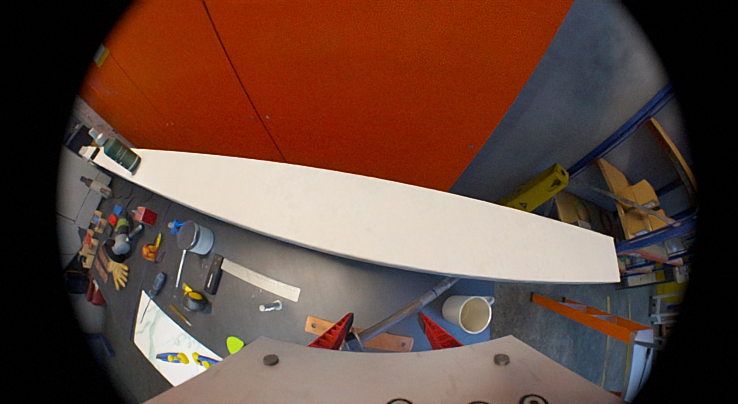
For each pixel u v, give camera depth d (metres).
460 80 0.237
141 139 0.542
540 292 1.168
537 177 0.729
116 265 0.287
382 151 0.454
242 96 0.325
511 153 0.833
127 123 0.392
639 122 0.256
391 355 0.056
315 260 0.420
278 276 0.396
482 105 0.266
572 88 0.389
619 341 0.749
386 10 0.160
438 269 0.115
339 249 0.119
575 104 0.435
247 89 0.306
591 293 1.107
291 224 0.124
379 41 0.206
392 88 0.283
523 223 0.132
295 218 0.127
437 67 0.228
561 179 0.578
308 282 0.396
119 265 0.291
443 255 0.119
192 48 0.184
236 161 0.149
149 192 0.473
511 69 0.188
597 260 0.115
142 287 0.306
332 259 0.424
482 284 0.405
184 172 0.143
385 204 0.134
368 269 0.418
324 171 0.145
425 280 0.410
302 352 0.054
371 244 0.121
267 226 0.123
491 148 0.852
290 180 0.140
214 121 0.412
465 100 0.268
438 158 0.431
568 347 0.893
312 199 0.134
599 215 0.846
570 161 0.700
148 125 0.422
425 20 0.164
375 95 0.304
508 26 0.133
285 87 0.304
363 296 0.390
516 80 0.200
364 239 0.122
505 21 0.129
